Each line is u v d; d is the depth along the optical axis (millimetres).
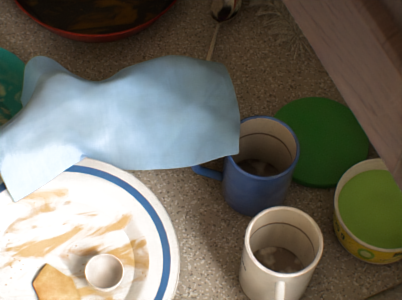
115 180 1143
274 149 1164
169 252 1100
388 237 1129
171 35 1292
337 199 1125
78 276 1095
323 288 1122
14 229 1119
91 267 1089
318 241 1052
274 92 1256
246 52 1286
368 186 1159
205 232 1150
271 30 1307
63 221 1128
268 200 1126
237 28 1305
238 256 1137
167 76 1135
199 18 1310
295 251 1127
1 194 1125
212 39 1271
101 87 1104
